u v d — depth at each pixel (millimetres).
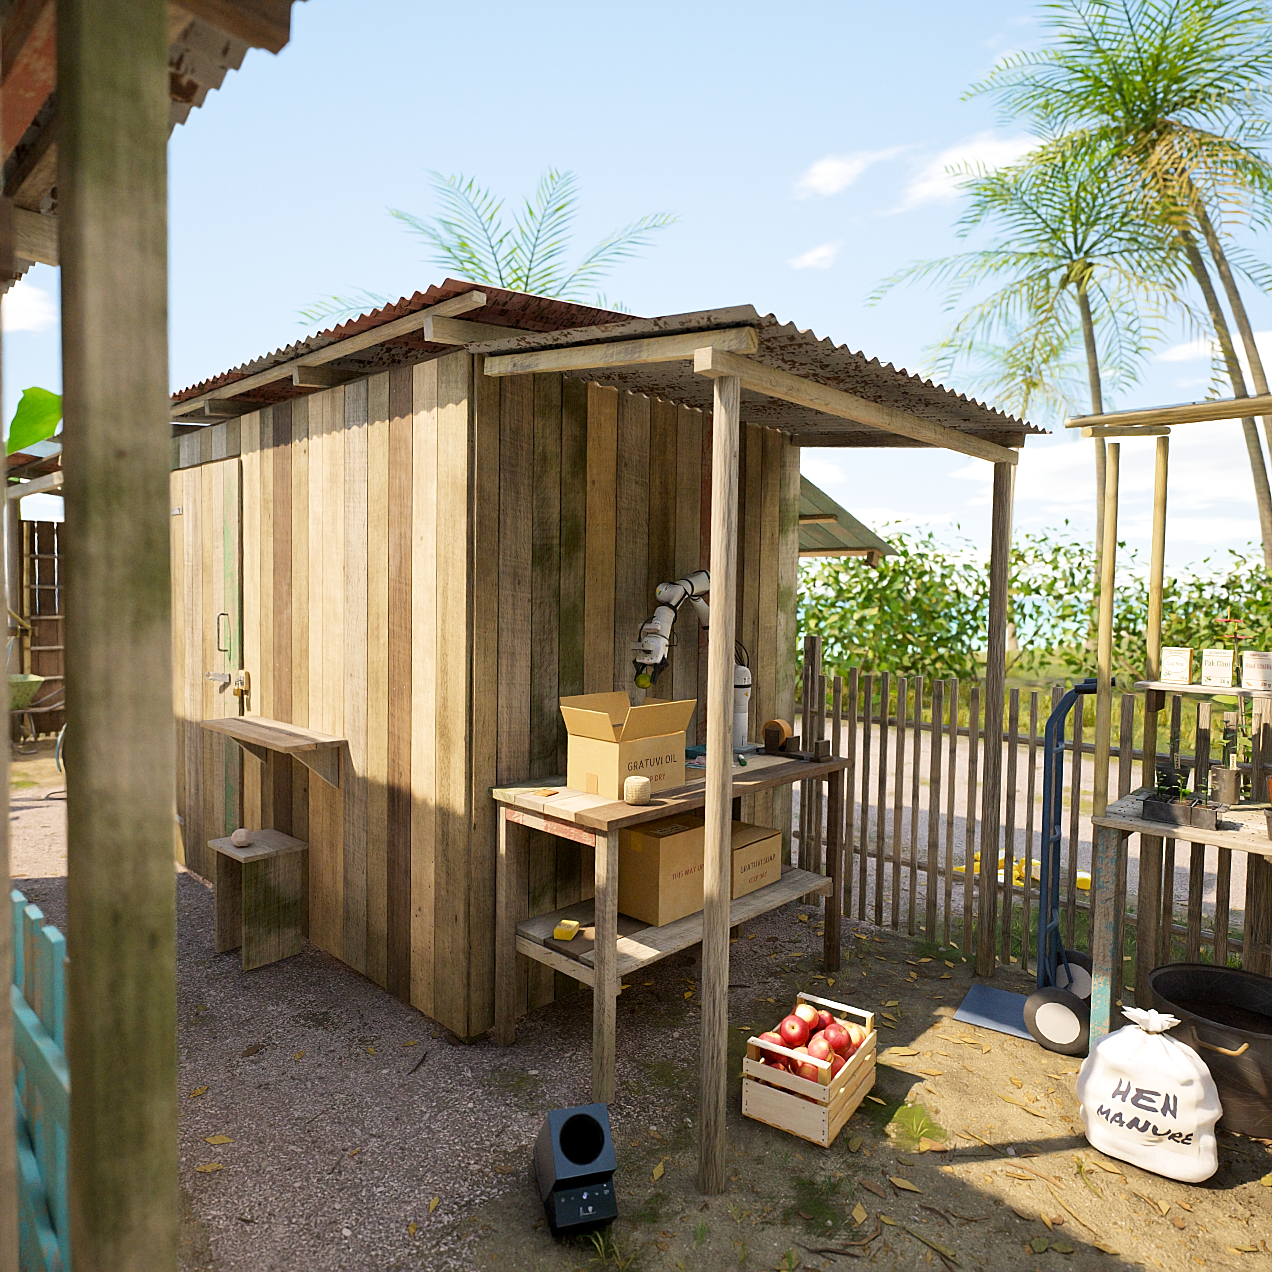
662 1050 2787
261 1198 2087
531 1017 2988
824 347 2170
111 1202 970
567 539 2998
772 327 2063
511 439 2805
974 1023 2981
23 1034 1400
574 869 3087
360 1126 2371
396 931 3058
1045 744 2851
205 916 3844
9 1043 914
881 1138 2354
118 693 954
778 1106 2382
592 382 3053
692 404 3387
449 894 2822
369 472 3122
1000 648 3315
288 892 3429
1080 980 3083
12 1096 918
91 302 921
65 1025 1304
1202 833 2373
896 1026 2966
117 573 949
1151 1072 2229
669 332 2192
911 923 3701
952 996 3194
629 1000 3123
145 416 962
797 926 3841
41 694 8023
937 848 3618
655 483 3312
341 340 3057
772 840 3282
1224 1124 2416
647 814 2524
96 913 948
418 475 2900
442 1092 2536
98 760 943
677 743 2835
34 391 8578
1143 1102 2222
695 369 2016
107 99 924
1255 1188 2178
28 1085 1485
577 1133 2112
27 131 1619
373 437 3097
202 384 3746
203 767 4244
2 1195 915
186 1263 1881
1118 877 2541
